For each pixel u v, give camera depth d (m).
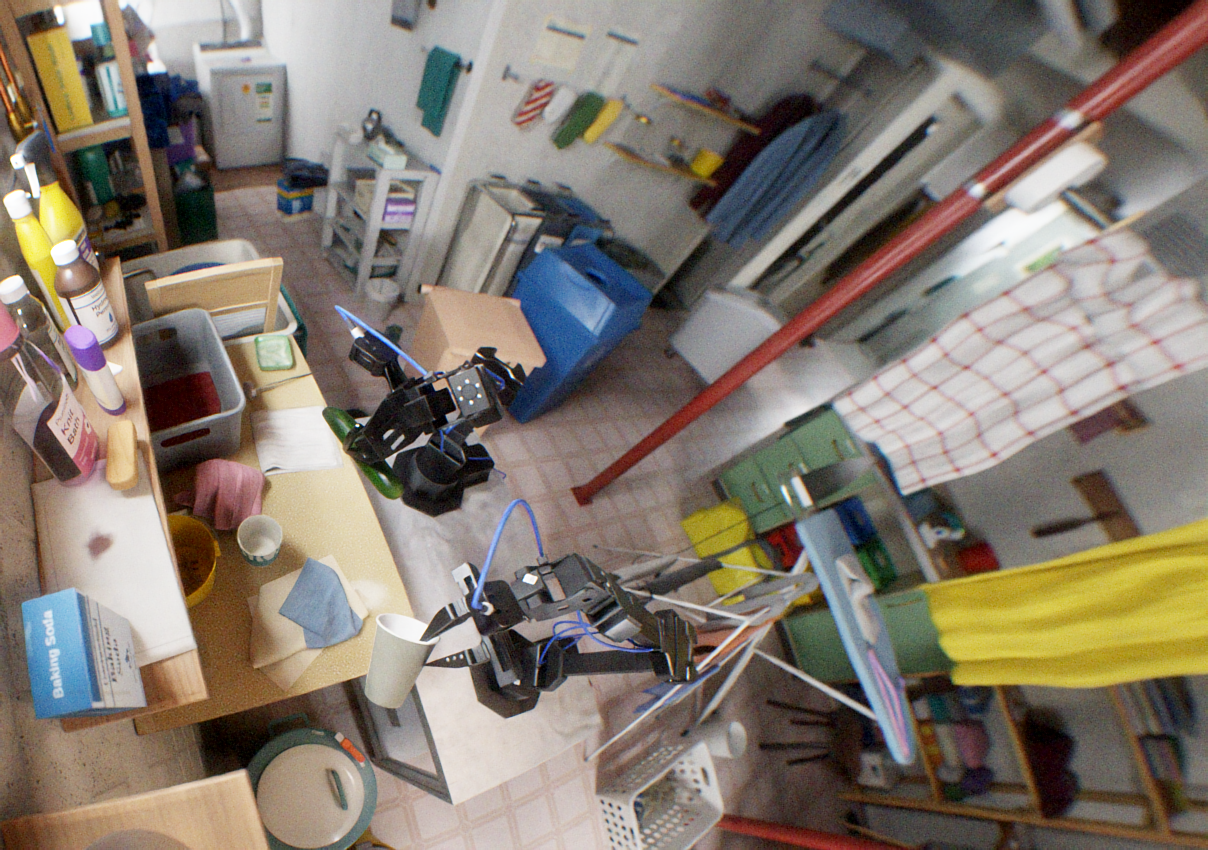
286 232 2.380
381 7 1.002
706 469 1.890
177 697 0.410
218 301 0.797
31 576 0.429
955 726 0.791
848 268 1.554
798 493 0.851
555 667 0.687
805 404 2.164
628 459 1.417
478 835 1.431
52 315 0.563
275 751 0.965
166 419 0.857
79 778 0.408
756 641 1.120
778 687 1.522
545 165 1.260
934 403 0.390
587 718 0.831
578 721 0.830
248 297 0.807
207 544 0.733
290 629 0.745
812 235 2.957
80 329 0.385
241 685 0.729
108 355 0.529
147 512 0.458
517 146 1.178
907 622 0.897
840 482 0.706
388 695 0.516
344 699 1.579
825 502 1.174
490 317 1.243
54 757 0.371
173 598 0.433
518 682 0.777
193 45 1.897
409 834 1.443
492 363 0.548
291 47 1.731
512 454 1.862
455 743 0.828
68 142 0.731
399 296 2.126
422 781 0.967
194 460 0.815
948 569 0.767
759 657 1.572
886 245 0.362
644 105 0.916
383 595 0.767
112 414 0.496
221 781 0.260
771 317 1.377
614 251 1.539
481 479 0.977
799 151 0.795
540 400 1.686
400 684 0.505
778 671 1.546
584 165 1.236
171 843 0.237
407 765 1.161
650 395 2.033
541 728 0.830
